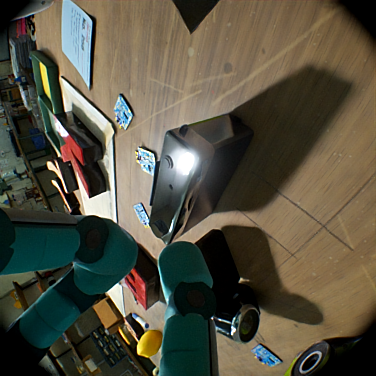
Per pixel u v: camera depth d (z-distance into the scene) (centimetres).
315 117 11.9
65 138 39.6
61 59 39.1
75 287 8.0
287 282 18.0
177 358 5.5
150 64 20.6
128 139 29.9
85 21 26.5
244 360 29.8
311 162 13.0
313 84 11.2
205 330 6.4
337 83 10.3
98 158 38.1
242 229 19.8
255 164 16.2
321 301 15.9
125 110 26.8
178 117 20.6
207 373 5.2
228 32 13.6
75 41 31.4
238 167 17.5
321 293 15.7
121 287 78.3
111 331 119.2
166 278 8.2
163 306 48.7
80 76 34.7
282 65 12.1
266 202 16.7
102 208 52.9
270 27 11.6
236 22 12.9
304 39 10.6
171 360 5.5
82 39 29.1
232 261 22.0
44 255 5.3
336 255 13.8
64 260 5.9
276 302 20.0
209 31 14.6
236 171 17.8
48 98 56.3
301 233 15.3
